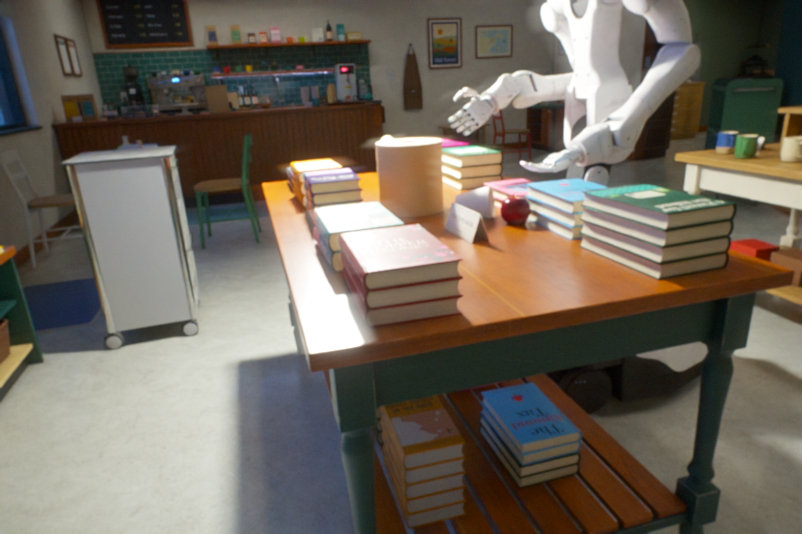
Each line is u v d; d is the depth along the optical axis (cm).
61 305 317.3
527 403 141.7
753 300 105.6
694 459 120.5
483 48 828.0
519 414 137.3
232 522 151.6
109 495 164.4
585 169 181.3
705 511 121.6
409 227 106.7
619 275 103.0
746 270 102.1
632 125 156.2
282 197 193.7
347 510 153.6
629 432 180.1
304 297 100.6
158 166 241.4
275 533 147.0
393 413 127.9
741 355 223.8
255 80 755.1
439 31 802.5
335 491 161.1
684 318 105.5
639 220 102.7
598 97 169.6
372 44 783.5
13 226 399.3
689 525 125.2
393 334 83.9
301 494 160.6
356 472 93.3
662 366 187.5
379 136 766.8
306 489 162.5
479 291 99.0
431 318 88.6
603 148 155.9
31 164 449.1
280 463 174.4
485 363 95.9
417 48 802.4
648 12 150.5
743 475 158.6
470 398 167.8
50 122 507.9
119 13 687.9
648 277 101.2
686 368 193.5
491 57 834.4
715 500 121.4
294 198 190.8
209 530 149.2
